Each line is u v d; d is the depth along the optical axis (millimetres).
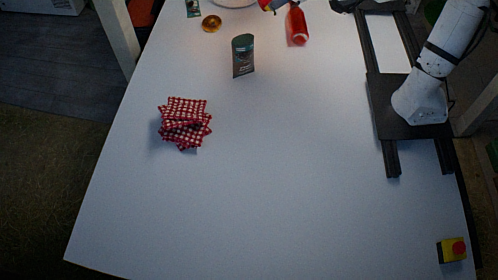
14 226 1265
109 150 989
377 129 985
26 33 2461
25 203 1379
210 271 699
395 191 850
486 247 1113
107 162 954
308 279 672
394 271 659
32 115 1846
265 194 878
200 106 1066
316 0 1610
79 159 1630
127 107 1131
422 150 949
